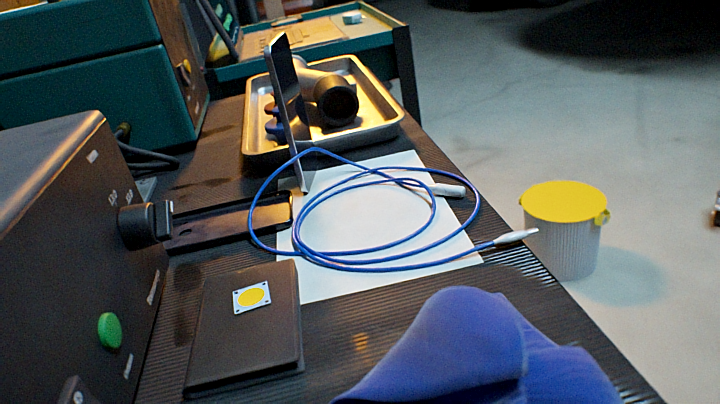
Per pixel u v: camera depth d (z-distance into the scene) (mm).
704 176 2012
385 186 527
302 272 419
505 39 4494
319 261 421
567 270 1601
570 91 3097
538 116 2845
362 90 837
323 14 1513
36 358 221
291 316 352
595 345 300
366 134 615
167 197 604
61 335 245
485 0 6413
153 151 718
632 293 1527
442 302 280
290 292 377
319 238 461
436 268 392
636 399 264
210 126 822
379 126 605
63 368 239
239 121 817
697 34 3644
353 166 585
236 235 477
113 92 668
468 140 2729
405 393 259
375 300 372
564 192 1639
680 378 1244
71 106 666
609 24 4323
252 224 501
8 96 646
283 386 316
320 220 490
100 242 312
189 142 721
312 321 364
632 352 1338
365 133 614
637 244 1722
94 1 614
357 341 339
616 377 278
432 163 556
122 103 677
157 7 669
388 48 1094
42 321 232
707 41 3467
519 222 1967
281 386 316
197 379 316
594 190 1616
